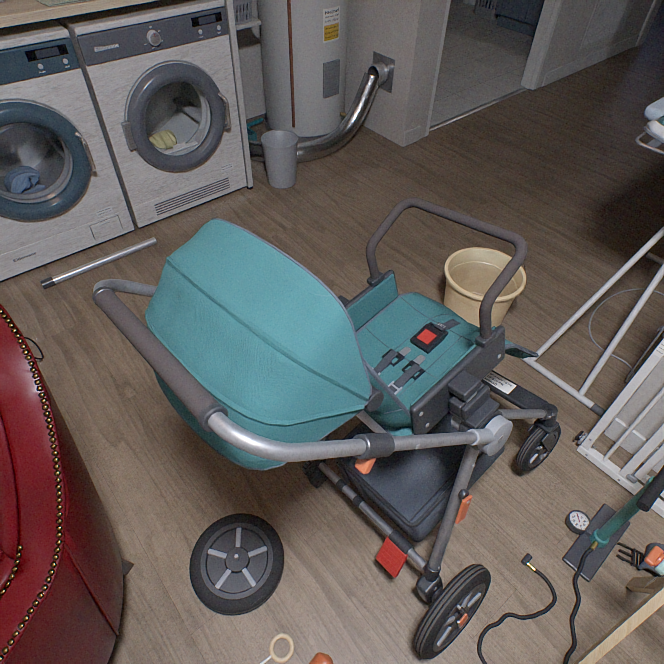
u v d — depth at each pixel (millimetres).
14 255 2101
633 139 3089
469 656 1262
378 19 2721
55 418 870
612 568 1409
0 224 1998
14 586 823
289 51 2649
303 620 1308
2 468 824
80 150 1983
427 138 3079
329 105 2914
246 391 647
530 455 1438
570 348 1949
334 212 2542
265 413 642
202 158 2342
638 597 1361
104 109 1996
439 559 1191
